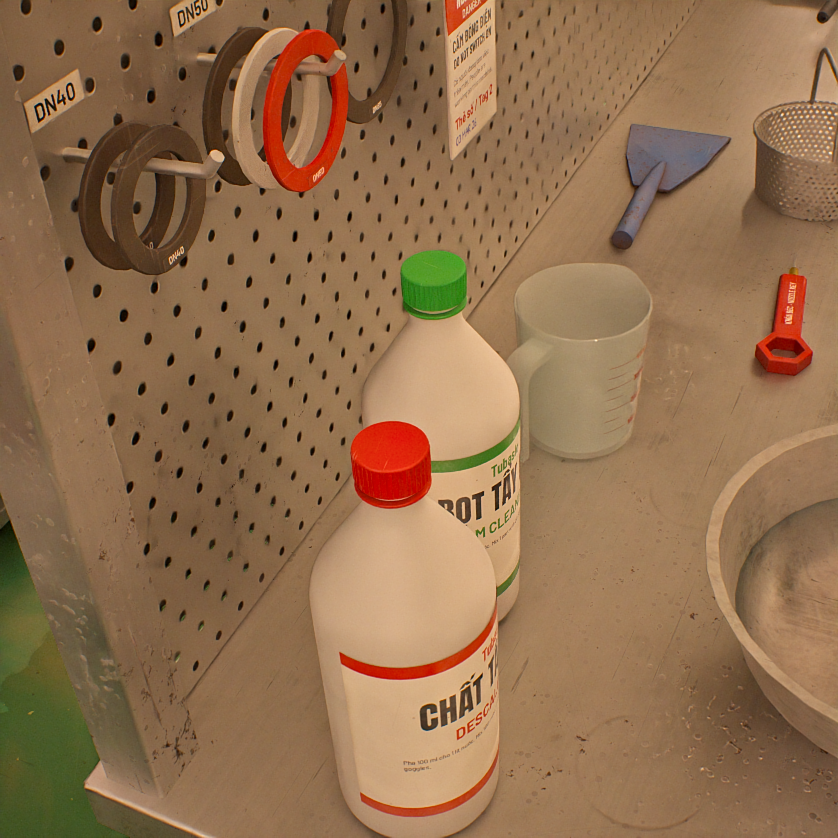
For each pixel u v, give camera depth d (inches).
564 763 25.91
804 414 34.33
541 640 28.55
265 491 28.90
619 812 24.92
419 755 22.54
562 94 42.12
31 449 19.55
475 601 21.09
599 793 25.29
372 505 20.04
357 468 19.82
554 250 41.62
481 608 21.22
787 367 35.56
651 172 44.40
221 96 21.54
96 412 20.37
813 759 25.62
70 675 23.91
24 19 18.06
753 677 27.38
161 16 21.04
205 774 26.14
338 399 31.39
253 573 29.33
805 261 40.35
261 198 25.57
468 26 29.96
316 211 28.91
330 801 25.48
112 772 25.89
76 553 20.96
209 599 27.63
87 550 21.07
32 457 19.69
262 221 25.83
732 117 48.69
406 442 19.98
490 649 22.11
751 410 34.58
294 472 31.14
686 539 30.82
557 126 42.44
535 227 42.85
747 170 45.28
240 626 29.35
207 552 27.04
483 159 36.72
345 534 21.07
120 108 20.64
